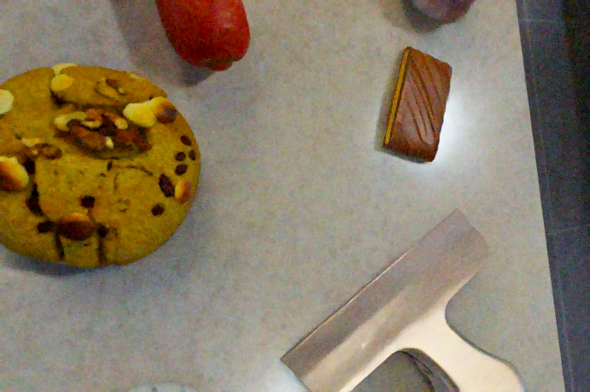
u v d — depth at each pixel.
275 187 0.286
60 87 0.208
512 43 0.357
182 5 0.226
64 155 0.208
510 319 0.366
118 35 0.248
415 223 0.327
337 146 0.301
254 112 0.279
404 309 0.313
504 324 0.364
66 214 0.209
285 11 0.284
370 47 0.309
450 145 0.337
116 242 0.223
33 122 0.203
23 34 0.231
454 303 0.344
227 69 0.252
